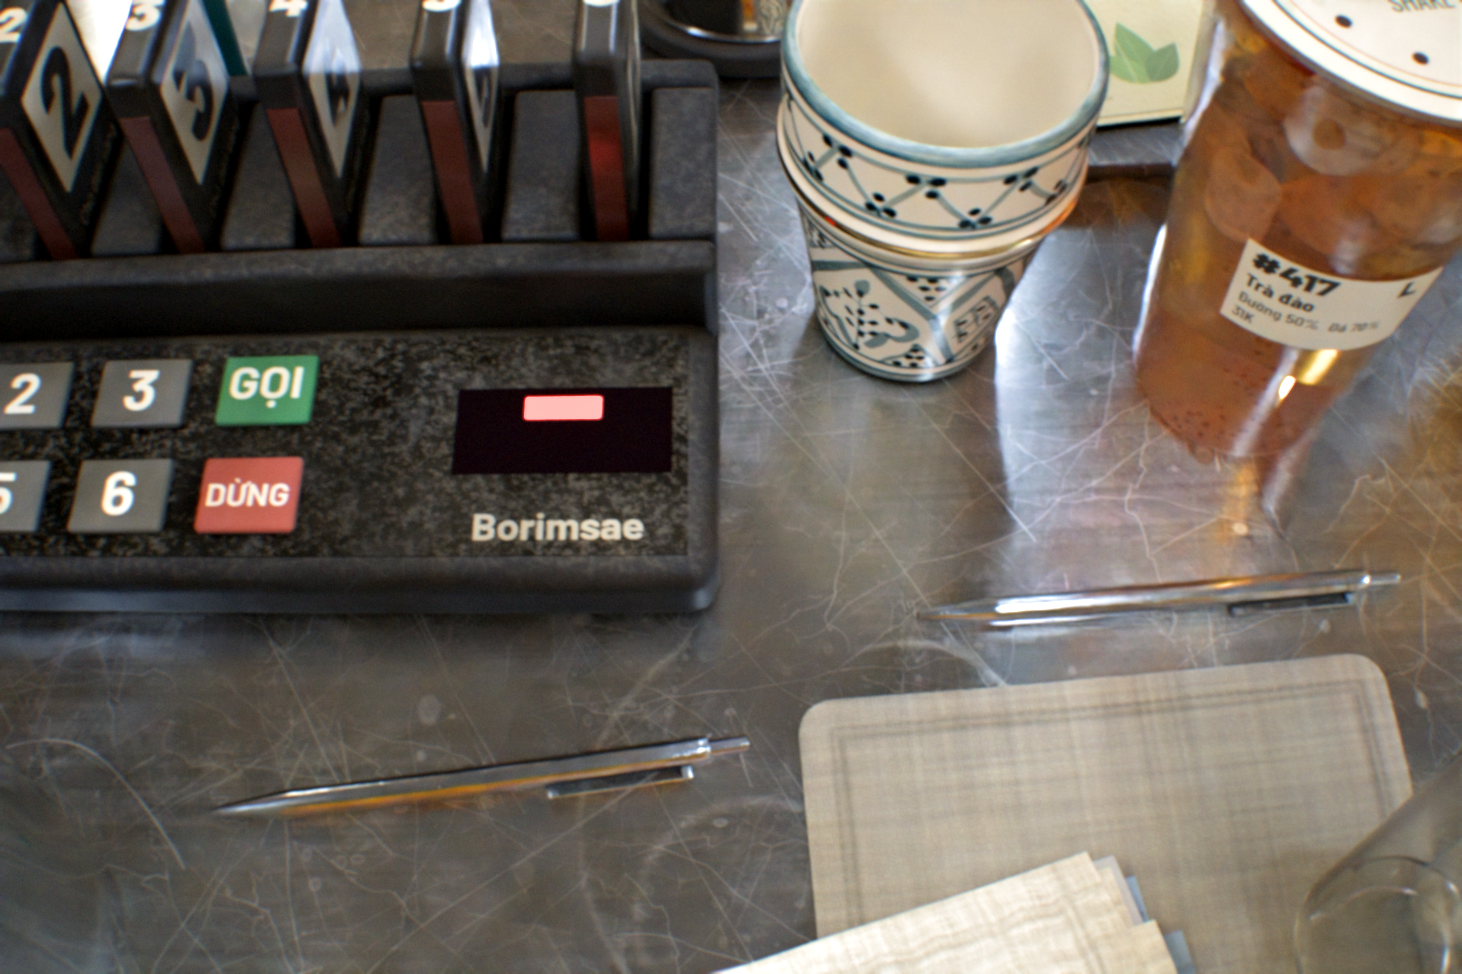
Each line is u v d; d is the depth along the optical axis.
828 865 0.352
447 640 0.384
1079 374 0.429
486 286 0.390
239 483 0.370
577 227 0.393
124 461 0.373
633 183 0.381
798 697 0.378
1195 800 0.361
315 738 0.369
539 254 0.387
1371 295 0.334
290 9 0.347
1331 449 0.418
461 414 0.385
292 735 0.369
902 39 0.390
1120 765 0.366
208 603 0.371
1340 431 0.421
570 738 0.371
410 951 0.342
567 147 0.406
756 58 0.475
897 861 0.353
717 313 0.408
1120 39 0.494
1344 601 0.391
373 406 0.386
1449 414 0.425
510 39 0.495
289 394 0.384
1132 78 0.484
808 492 0.408
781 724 0.374
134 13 0.348
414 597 0.369
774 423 0.419
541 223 0.392
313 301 0.393
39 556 0.362
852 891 0.349
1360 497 0.410
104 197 0.403
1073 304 0.442
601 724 0.373
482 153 0.376
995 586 0.395
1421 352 0.437
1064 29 0.361
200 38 0.374
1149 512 0.407
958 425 0.420
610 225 0.391
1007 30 0.379
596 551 0.366
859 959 0.335
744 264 0.447
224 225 0.393
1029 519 0.405
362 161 0.405
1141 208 0.462
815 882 0.350
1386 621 0.391
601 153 0.366
